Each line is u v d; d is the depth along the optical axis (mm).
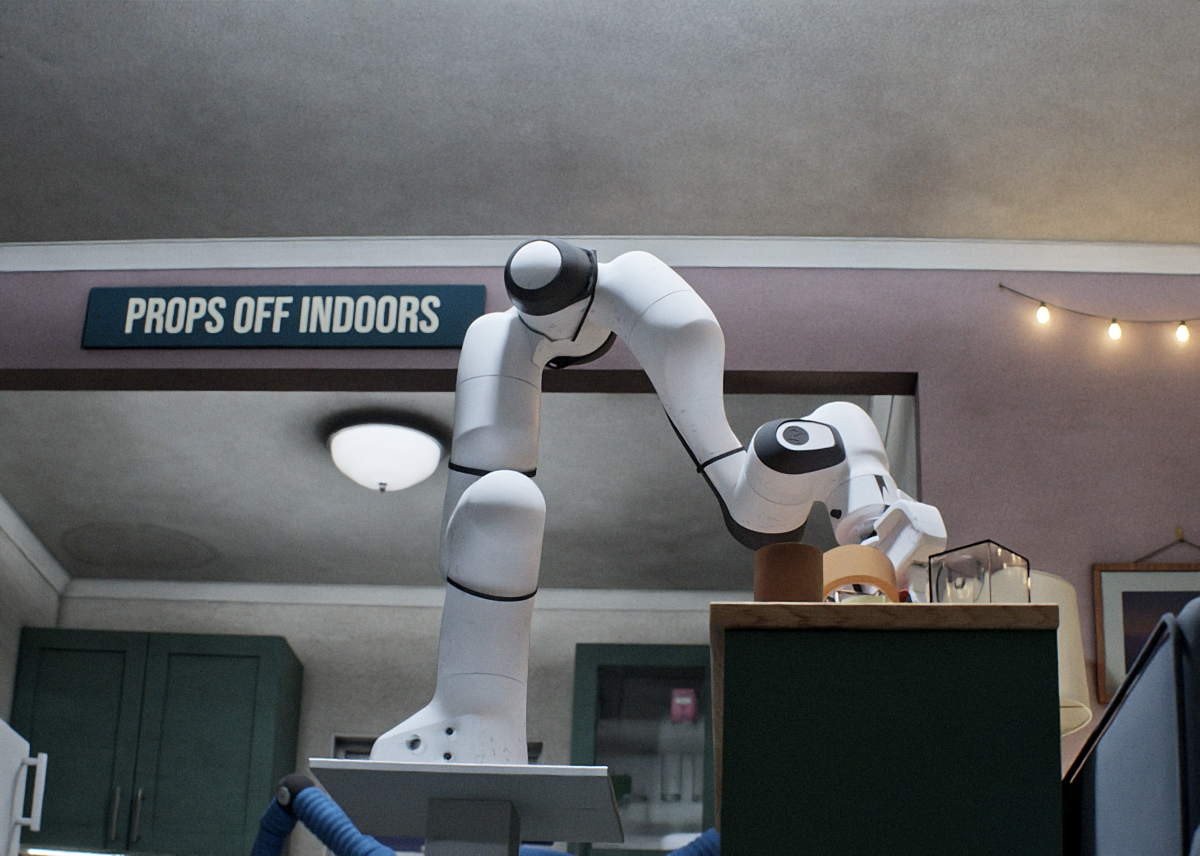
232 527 6181
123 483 5891
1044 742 1891
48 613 6599
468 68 3860
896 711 1915
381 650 6571
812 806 1884
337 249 4504
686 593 6530
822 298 4396
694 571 6359
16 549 6292
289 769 6332
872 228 4355
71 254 4558
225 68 3880
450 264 4490
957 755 1893
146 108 4018
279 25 3742
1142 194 4154
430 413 5343
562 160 4159
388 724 6467
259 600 6664
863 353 4336
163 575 6623
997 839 1856
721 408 2543
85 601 6713
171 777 6106
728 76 3848
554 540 6159
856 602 1993
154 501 6012
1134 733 1662
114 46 3813
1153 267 4359
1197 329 4301
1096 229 4302
